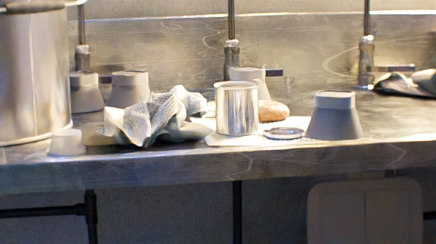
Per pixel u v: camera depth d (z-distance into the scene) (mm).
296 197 1841
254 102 1246
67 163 1078
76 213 1639
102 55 1661
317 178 1840
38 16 1199
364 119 1362
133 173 1097
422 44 1784
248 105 1238
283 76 1741
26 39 1187
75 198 1748
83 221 1763
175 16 1682
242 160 1121
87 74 1499
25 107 1205
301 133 1222
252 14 1700
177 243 1814
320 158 1142
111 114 1261
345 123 1201
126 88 1458
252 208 1828
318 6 1749
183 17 1673
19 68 1187
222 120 1249
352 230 1586
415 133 1248
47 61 1228
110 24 1649
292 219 1852
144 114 1184
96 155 1103
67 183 1084
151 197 1779
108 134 1259
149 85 1693
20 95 1196
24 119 1207
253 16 1700
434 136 1182
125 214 1777
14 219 1733
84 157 1094
